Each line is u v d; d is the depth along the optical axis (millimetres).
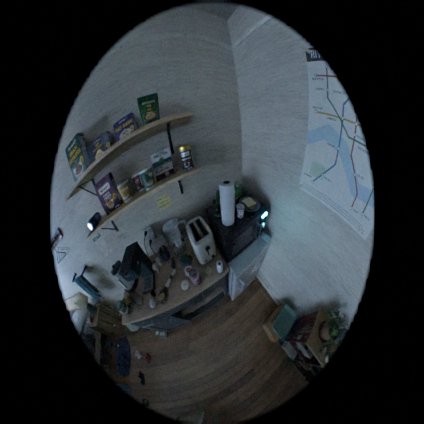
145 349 556
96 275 443
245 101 567
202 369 493
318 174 297
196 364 538
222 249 684
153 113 344
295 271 598
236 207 604
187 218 872
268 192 743
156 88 325
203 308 978
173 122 394
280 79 248
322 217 322
